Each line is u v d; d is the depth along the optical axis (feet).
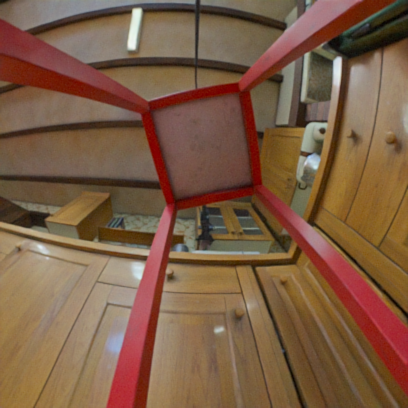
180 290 1.723
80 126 5.121
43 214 5.711
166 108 1.450
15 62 0.180
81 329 1.055
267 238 4.446
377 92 0.903
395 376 0.183
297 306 1.535
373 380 0.569
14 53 0.165
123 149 5.848
